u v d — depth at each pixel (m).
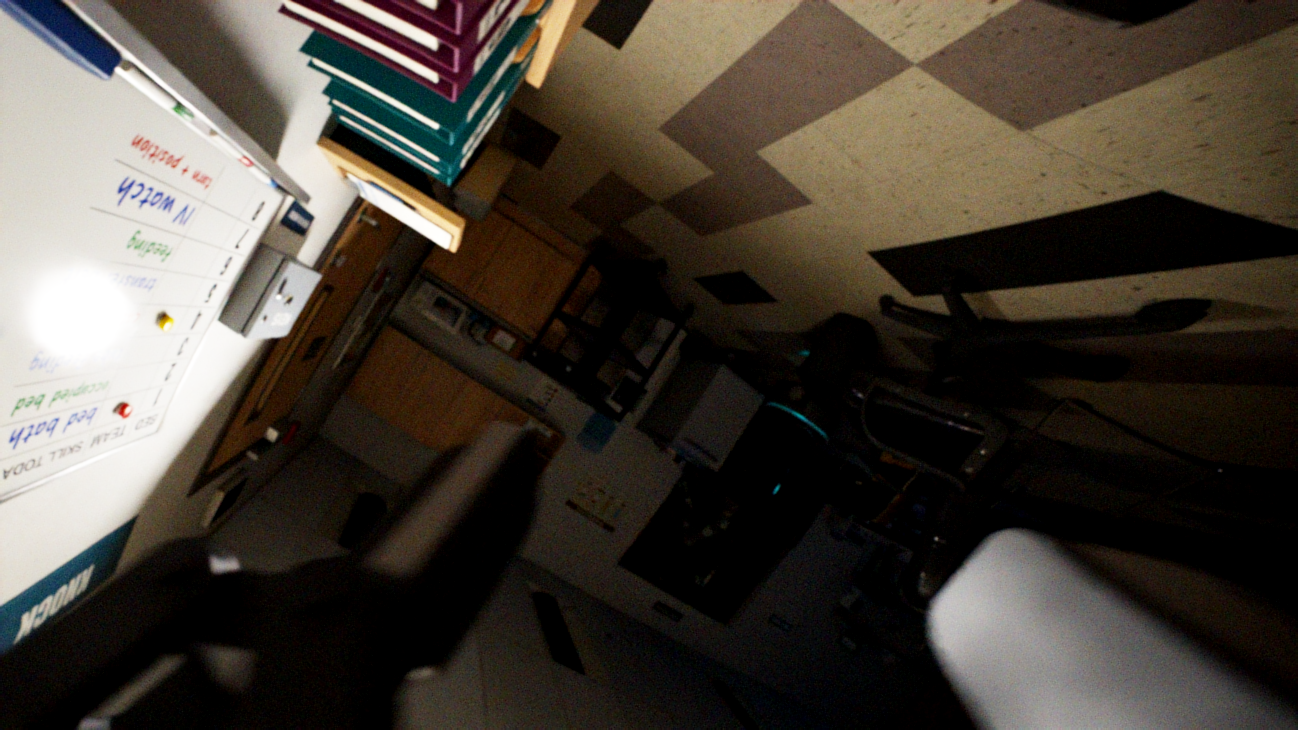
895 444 1.641
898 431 1.575
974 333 1.422
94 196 0.488
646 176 2.253
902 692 5.203
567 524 4.896
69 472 0.753
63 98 0.371
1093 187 0.999
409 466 4.834
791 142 1.367
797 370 2.171
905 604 1.269
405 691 2.165
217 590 0.053
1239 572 1.420
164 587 0.052
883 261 1.549
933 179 1.135
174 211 0.663
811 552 4.931
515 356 4.136
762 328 3.009
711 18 1.131
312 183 1.119
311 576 0.051
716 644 5.095
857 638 4.890
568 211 3.407
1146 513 2.115
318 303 1.907
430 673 0.062
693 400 3.950
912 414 1.359
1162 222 1.021
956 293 1.351
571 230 3.761
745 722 3.913
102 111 0.422
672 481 4.825
